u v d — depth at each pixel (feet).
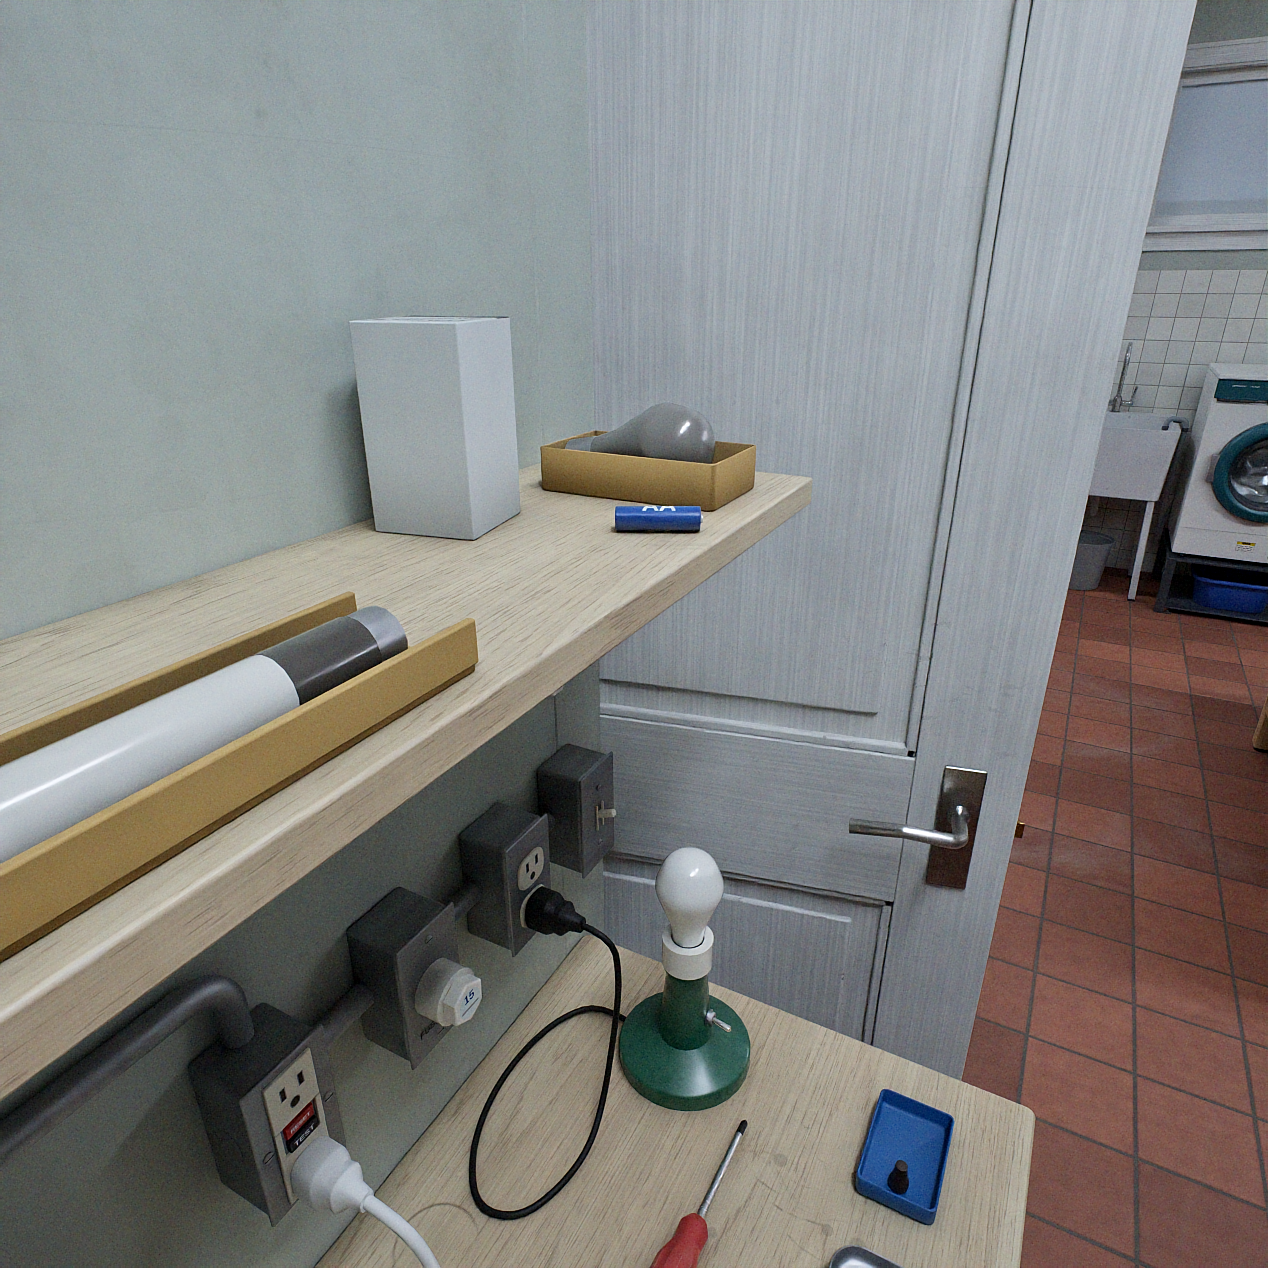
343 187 1.509
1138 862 7.951
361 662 0.931
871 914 3.444
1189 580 14.787
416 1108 2.272
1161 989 6.551
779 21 2.355
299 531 1.565
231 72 1.290
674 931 2.325
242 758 0.753
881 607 2.917
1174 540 13.362
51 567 1.194
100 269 1.178
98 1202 1.457
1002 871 3.154
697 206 2.594
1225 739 10.022
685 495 1.748
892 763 3.110
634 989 2.775
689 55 2.447
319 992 1.849
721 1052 2.455
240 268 1.363
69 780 0.680
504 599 1.280
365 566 1.427
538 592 1.307
